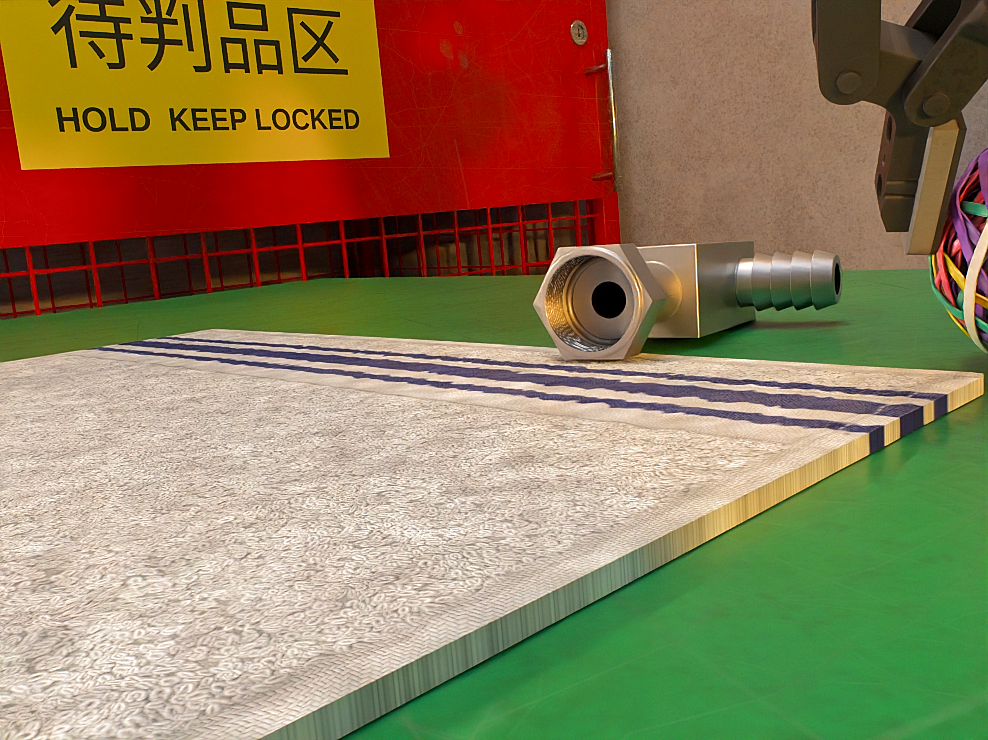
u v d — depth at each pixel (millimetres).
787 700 96
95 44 801
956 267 232
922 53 207
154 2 831
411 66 1016
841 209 1083
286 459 195
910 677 98
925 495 153
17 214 769
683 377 245
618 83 1282
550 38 1149
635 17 1244
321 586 125
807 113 1093
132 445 221
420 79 1025
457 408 231
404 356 324
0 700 101
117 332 545
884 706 93
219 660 106
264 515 158
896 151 221
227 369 330
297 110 929
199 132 865
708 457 169
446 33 1045
